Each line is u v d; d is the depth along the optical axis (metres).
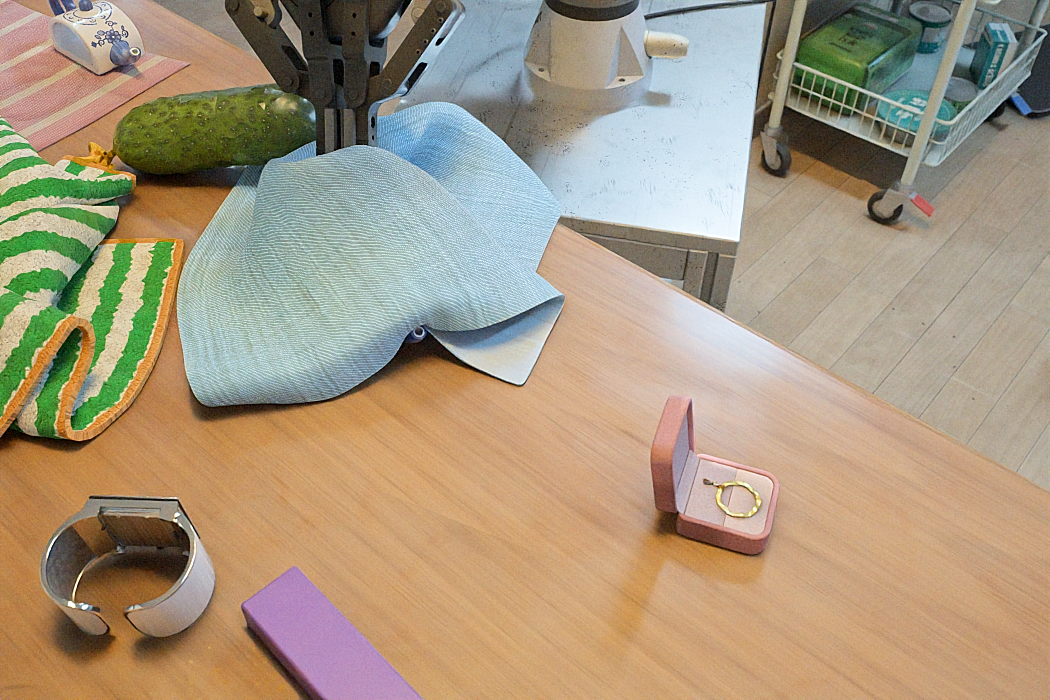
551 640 0.422
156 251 0.590
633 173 0.873
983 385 1.532
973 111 1.740
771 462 0.492
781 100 1.822
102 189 0.598
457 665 0.413
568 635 0.424
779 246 1.763
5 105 0.707
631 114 0.940
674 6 1.097
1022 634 0.428
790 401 0.521
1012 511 0.473
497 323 0.555
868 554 0.455
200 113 0.613
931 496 0.479
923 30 1.946
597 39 0.909
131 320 0.546
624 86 0.936
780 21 1.846
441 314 0.516
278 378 0.498
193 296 0.567
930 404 1.502
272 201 0.538
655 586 0.441
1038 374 1.551
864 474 0.488
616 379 0.530
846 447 0.499
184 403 0.513
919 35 1.849
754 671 0.414
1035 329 1.623
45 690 0.403
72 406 0.486
